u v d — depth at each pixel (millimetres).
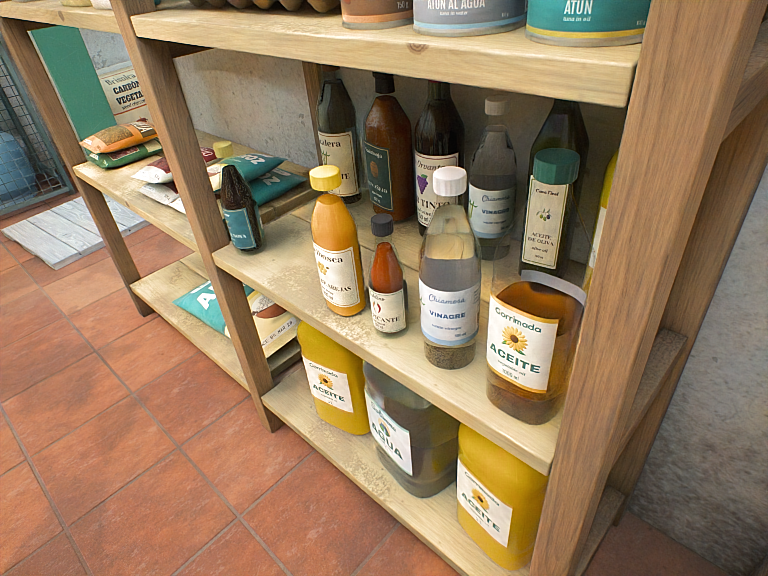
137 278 1462
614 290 327
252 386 1051
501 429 505
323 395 922
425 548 900
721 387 674
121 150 1199
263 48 465
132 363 1364
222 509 994
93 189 1286
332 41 399
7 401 1287
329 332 665
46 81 1130
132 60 675
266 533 947
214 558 917
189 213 809
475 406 532
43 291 1697
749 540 765
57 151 2634
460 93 735
